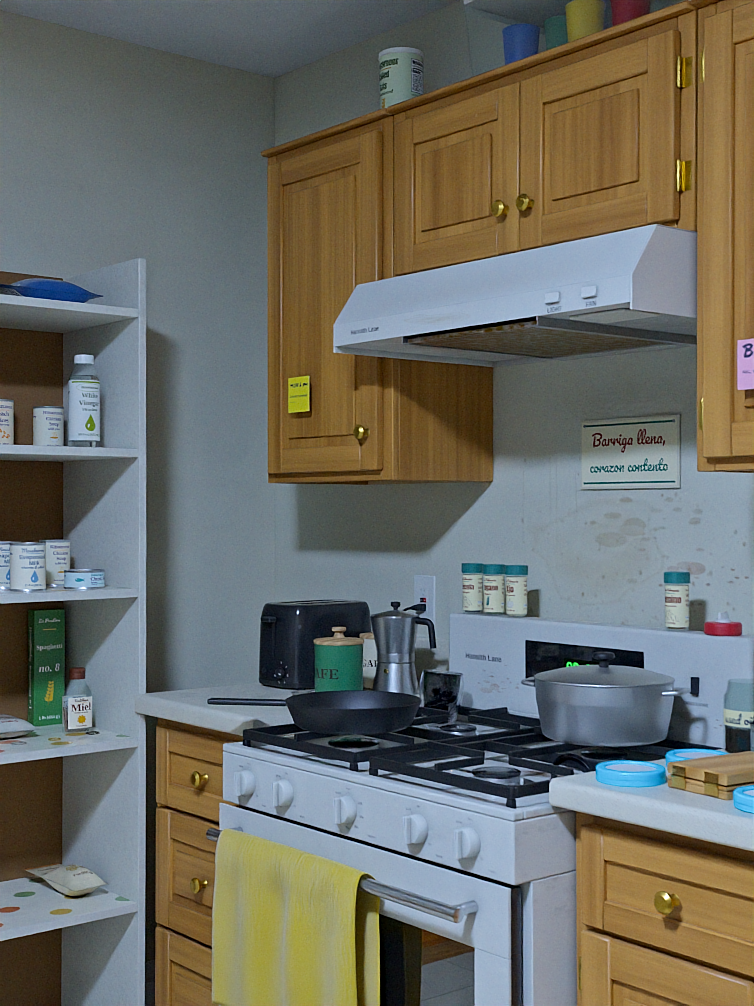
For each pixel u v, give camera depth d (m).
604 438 2.768
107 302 3.072
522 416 2.955
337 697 2.629
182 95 3.485
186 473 3.487
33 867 3.186
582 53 2.440
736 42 2.169
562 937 2.045
